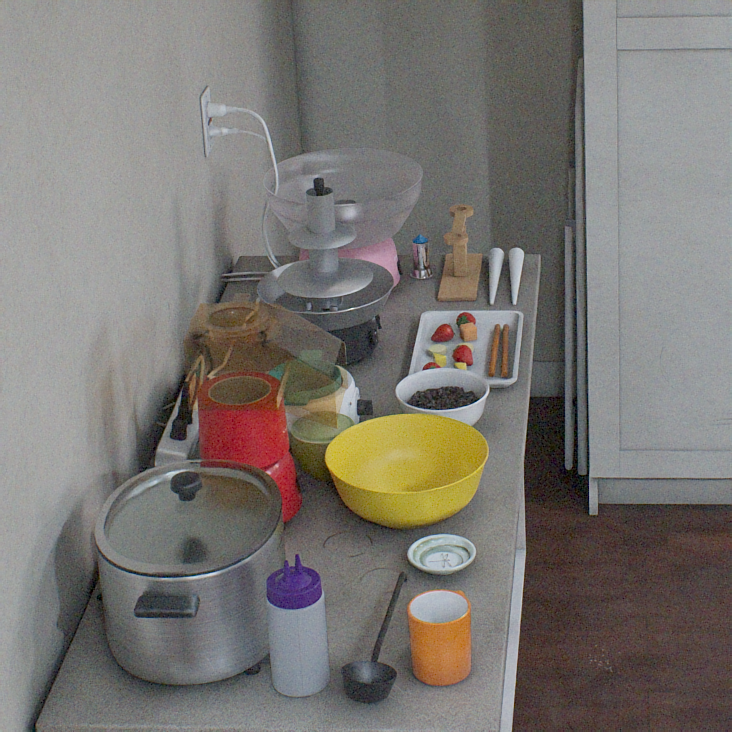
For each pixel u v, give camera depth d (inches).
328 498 120.21
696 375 169.14
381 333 141.10
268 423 115.05
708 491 176.05
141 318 125.91
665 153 161.94
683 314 167.13
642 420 171.14
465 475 119.30
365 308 133.33
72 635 109.77
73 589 110.03
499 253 150.77
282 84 178.67
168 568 99.90
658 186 163.06
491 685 102.17
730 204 163.14
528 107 186.11
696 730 146.96
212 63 148.21
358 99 187.16
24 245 101.41
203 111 144.00
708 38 157.78
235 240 156.58
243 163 160.08
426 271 149.45
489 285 146.99
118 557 101.02
